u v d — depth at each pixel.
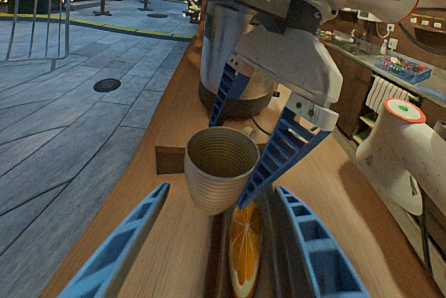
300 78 0.108
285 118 0.107
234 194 0.081
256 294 0.179
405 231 0.740
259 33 0.170
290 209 0.058
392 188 0.272
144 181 0.243
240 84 0.162
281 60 0.129
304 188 0.277
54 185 0.719
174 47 3.030
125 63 2.006
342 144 1.273
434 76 1.091
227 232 0.203
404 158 0.247
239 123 0.380
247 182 0.086
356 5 0.231
